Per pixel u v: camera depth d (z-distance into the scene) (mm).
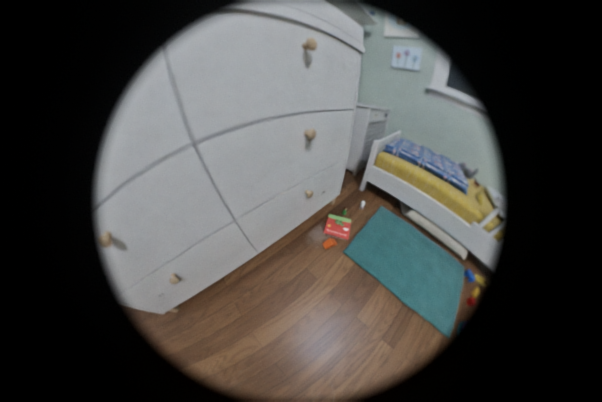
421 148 799
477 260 405
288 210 537
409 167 639
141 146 124
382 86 907
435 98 597
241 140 262
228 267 465
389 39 534
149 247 201
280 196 457
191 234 284
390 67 725
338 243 680
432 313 319
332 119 412
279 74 218
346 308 442
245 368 257
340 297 481
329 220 777
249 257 531
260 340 354
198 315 391
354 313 421
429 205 581
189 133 180
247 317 422
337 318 416
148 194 167
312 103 322
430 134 806
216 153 239
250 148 288
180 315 367
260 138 290
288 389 203
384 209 822
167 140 155
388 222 746
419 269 499
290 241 703
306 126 360
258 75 195
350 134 539
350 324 390
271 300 483
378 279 507
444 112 601
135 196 146
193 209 260
